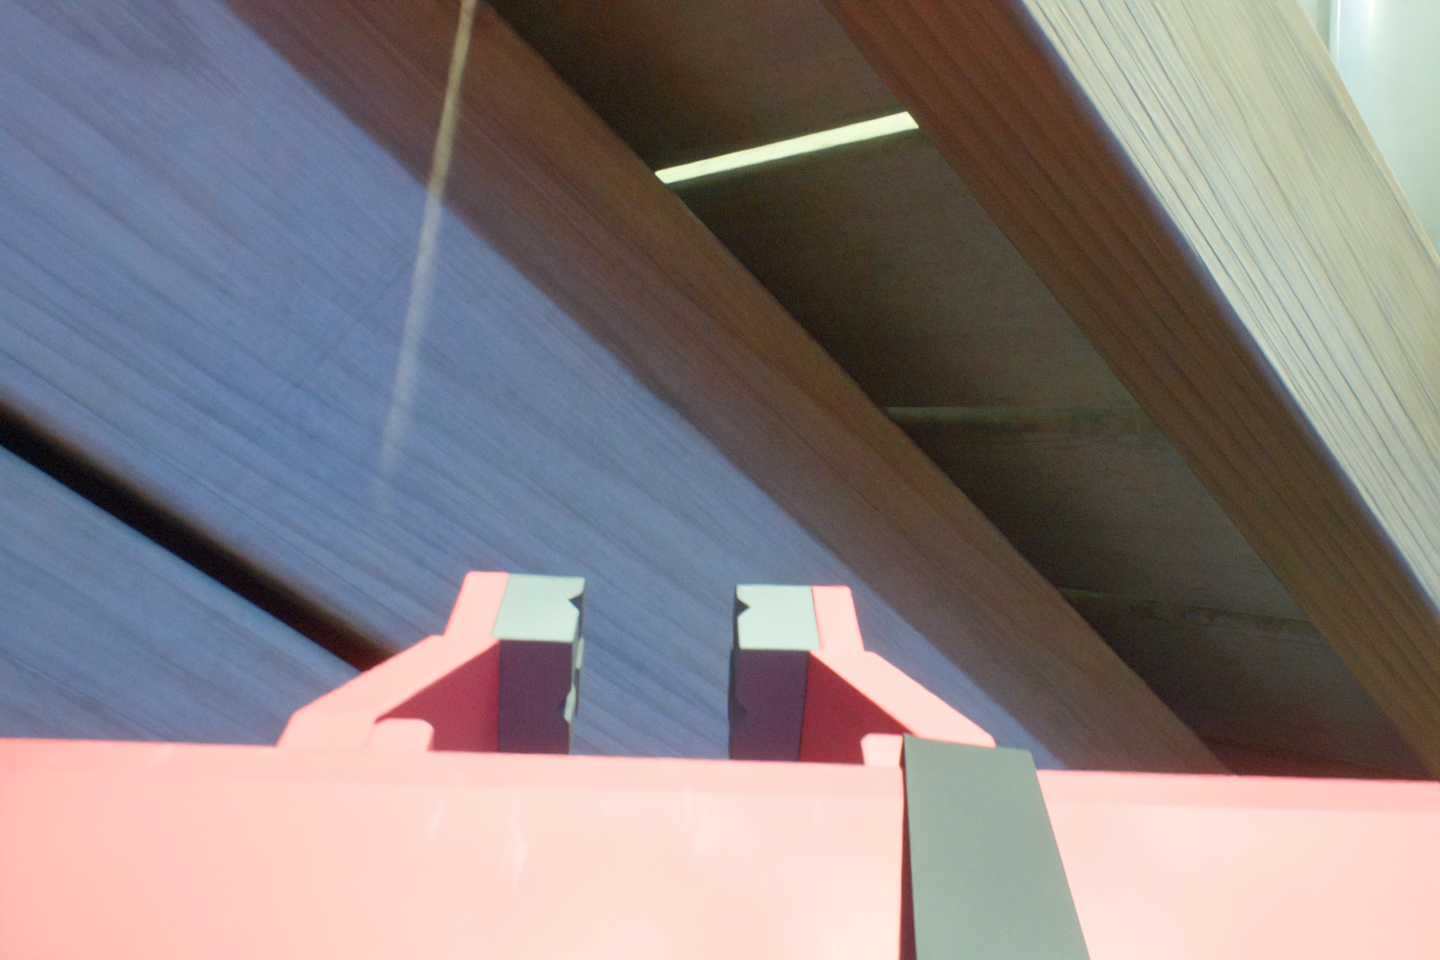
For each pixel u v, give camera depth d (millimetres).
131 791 96
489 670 136
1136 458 390
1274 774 564
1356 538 300
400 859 91
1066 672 389
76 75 213
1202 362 271
